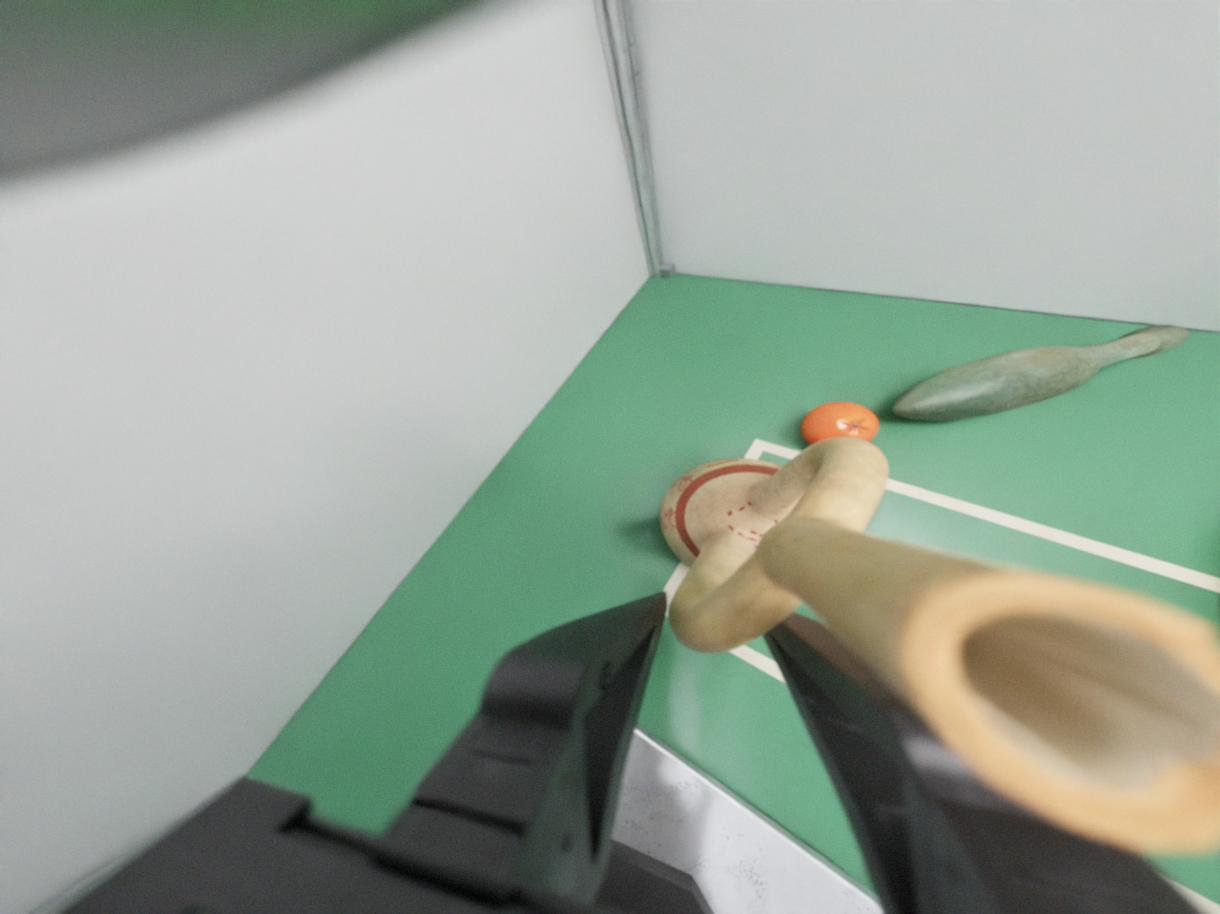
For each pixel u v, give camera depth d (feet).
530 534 1.071
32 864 0.630
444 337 0.766
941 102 0.631
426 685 0.957
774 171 0.864
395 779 0.877
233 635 0.723
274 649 0.832
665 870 0.656
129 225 0.369
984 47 0.551
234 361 0.496
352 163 0.489
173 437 0.485
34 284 0.342
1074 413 0.837
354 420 0.694
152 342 0.424
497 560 1.063
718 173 0.925
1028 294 0.922
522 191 0.736
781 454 0.976
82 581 0.485
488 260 0.756
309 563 0.785
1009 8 0.508
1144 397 0.814
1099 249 0.760
